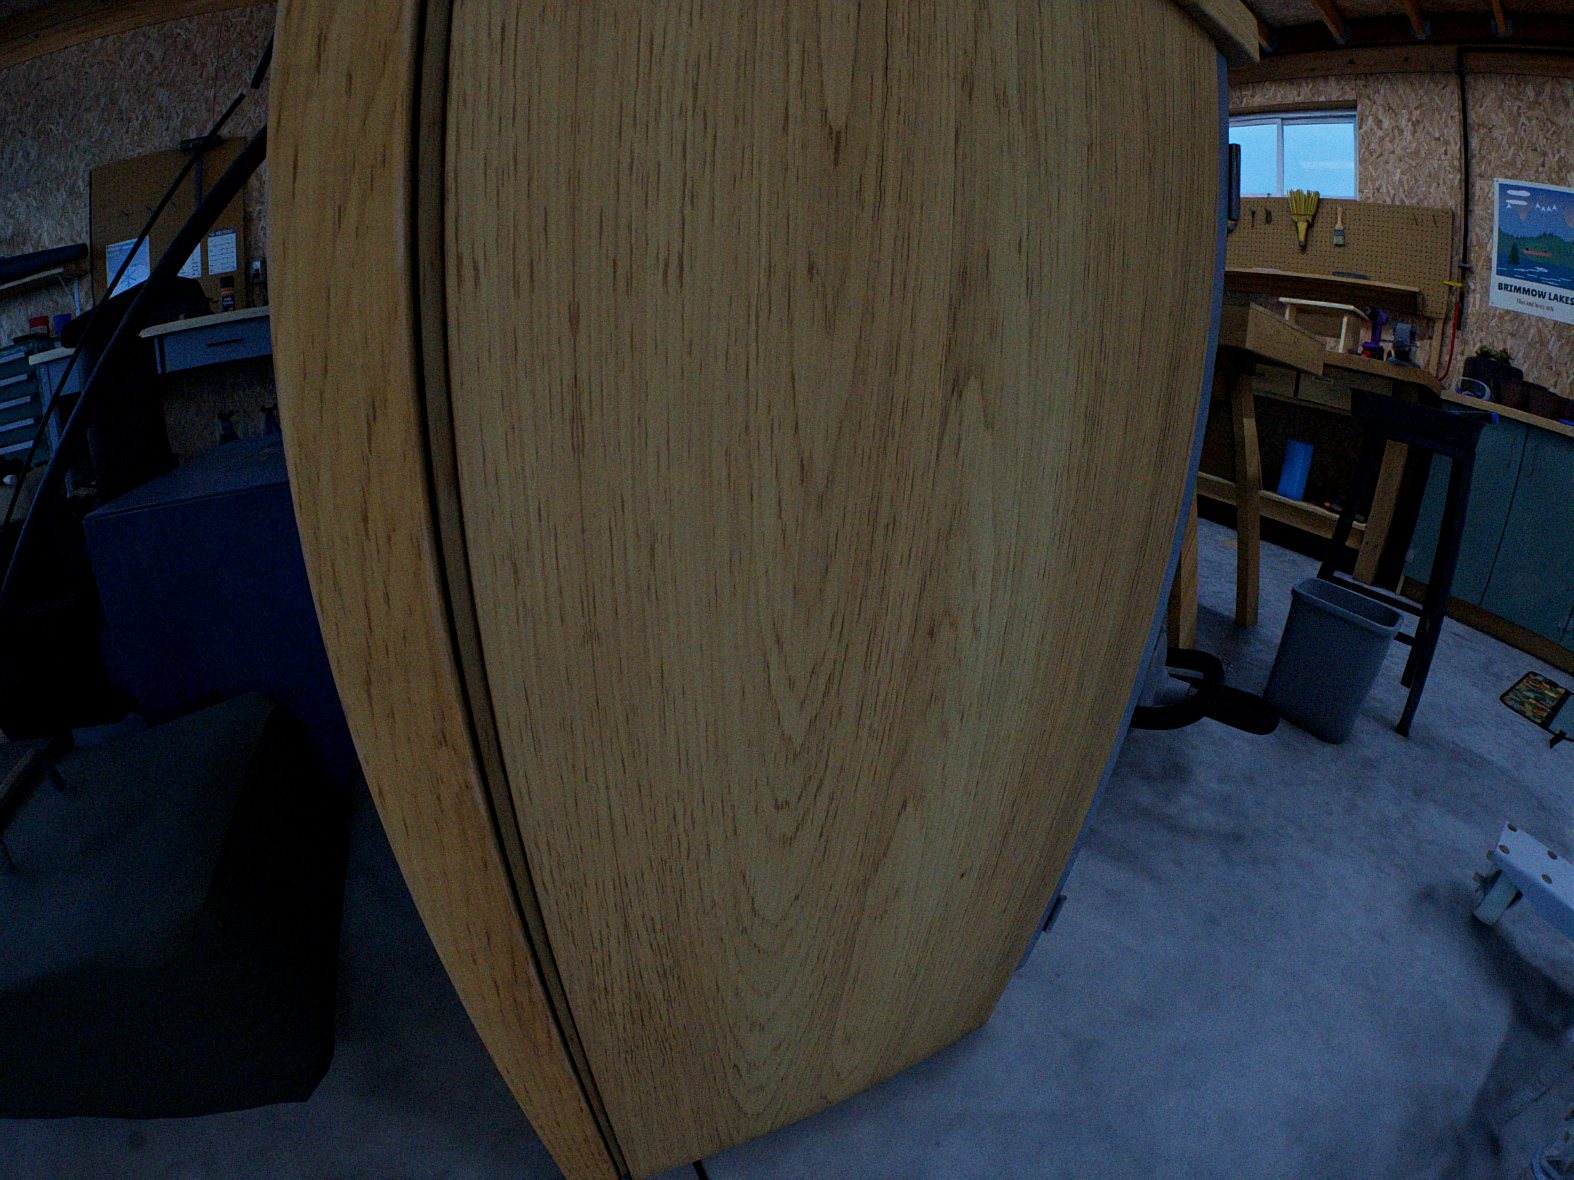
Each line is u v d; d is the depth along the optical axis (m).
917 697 0.286
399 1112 0.425
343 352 0.137
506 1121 0.440
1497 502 1.278
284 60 0.100
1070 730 0.364
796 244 0.186
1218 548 2.169
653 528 0.203
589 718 0.218
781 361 0.199
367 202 0.125
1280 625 1.479
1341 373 1.786
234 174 0.383
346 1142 0.382
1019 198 0.212
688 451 0.198
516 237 0.153
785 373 0.202
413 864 0.197
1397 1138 0.279
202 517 0.597
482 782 0.219
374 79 0.113
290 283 0.124
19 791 0.363
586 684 0.213
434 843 0.197
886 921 0.357
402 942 0.619
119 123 1.528
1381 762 0.861
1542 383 1.227
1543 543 1.116
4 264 1.386
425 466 0.175
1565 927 0.307
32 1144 0.227
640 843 0.249
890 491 0.236
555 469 0.183
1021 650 0.308
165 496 0.595
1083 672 0.345
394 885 0.698
